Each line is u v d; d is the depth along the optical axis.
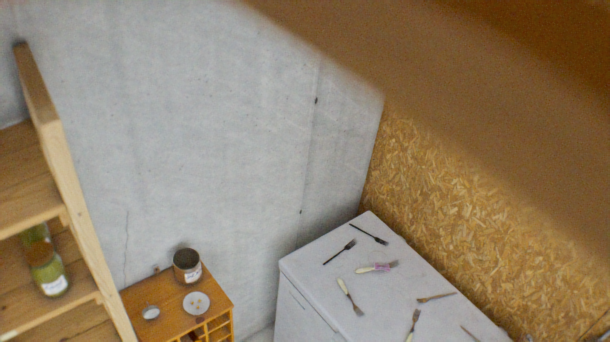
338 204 2.238
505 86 0.097
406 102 0.124
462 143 0.114
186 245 1.680
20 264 0.995
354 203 2.341
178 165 1.417
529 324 1.703
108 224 1.366
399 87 0.124
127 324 1.123
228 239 1.829
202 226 1.675
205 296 1.593
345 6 0.129
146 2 1.021
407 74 0.120
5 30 0.831
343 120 1.840
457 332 1.720
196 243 1.712
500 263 1.735
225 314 1.682
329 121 1.785
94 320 1.228
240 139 1.529
